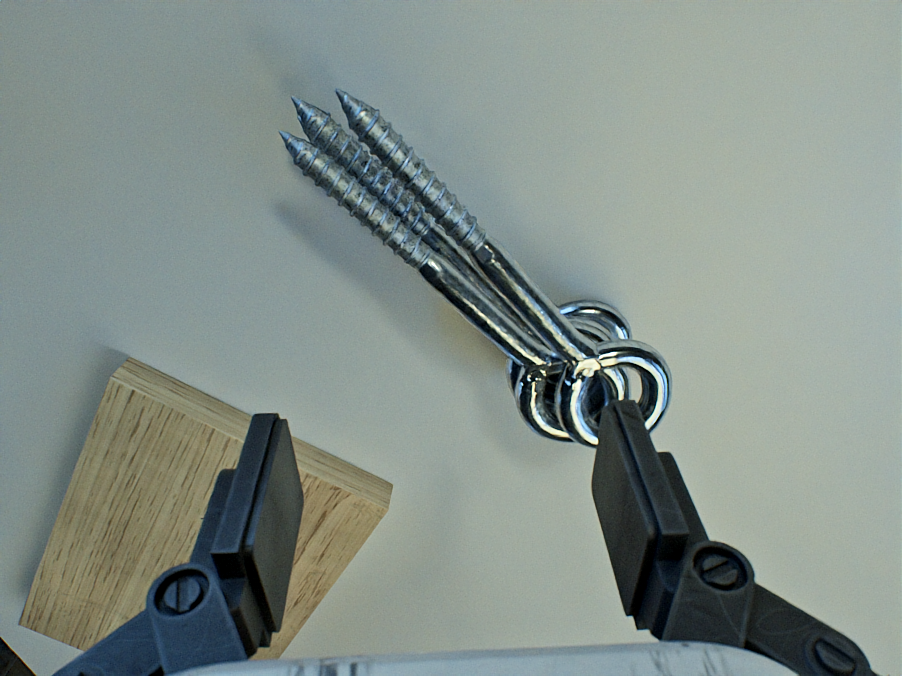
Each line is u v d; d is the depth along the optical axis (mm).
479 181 254
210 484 307
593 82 235
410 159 194
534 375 243
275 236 268
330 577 333
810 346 280
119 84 242
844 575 343
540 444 311
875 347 279
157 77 240
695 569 116
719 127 240
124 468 305
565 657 87
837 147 241
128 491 312
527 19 226
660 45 228
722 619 106
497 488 325
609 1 222
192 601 111
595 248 264
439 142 247
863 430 299
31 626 365
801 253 261
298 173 255
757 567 343
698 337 281
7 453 330
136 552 332
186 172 257
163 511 317
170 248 273
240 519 122
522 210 258
